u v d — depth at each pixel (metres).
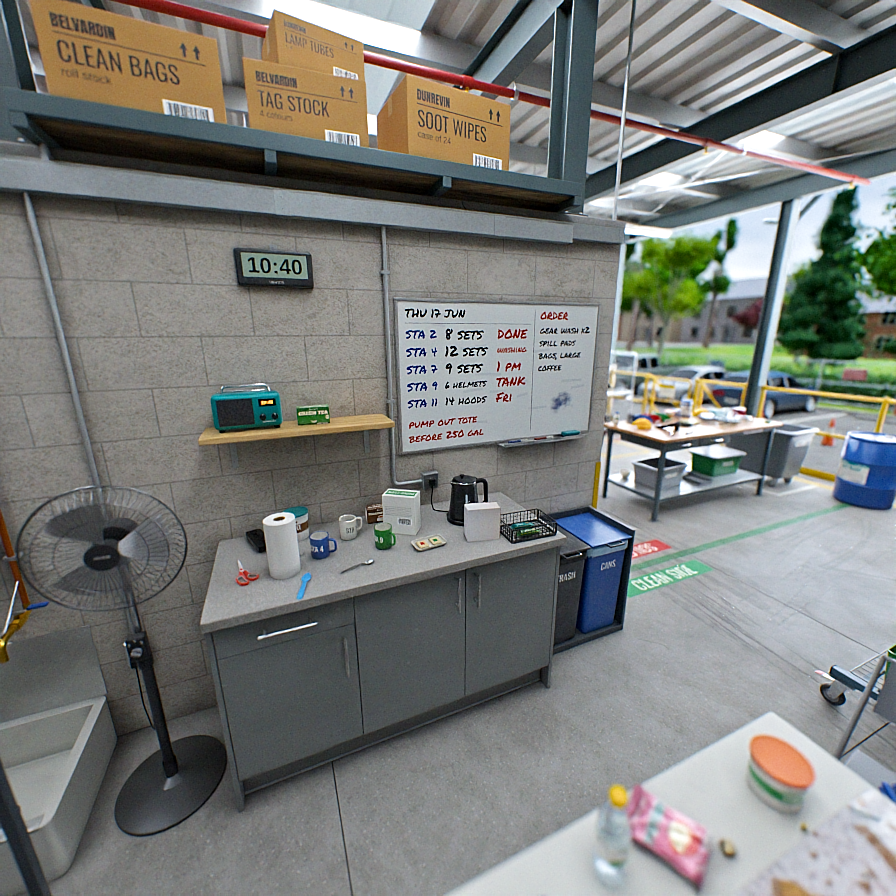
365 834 1.550
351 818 1.601
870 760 1.369
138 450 1.693
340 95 1.579
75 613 1.745
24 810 1.595
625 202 6.460
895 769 1.769
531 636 2.037
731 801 0.986
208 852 1.499
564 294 2.315
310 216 1.687
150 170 1.492
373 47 2.759
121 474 1.690
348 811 1.625
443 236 1.973
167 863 1.468
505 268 2.138
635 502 4.557
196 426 1.755
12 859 1.354
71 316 1.511
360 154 1.622
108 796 1.683
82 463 1.630
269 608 1.430
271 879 1.424
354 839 1.535
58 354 1.523
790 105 3.155
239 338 1.740
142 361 1.627
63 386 1.550
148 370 1.642
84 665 1.803
